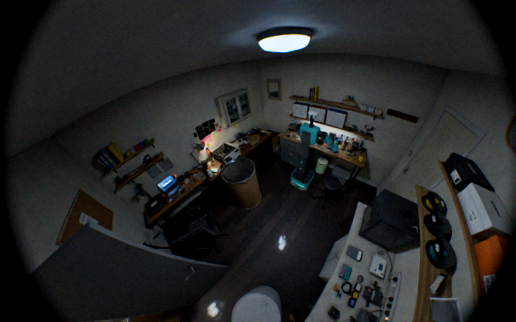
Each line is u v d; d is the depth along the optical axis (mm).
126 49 196
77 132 773
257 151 3221
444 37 145
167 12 139
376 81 1332
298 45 472
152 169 1733
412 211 718
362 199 2065
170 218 2254
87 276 227
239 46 677
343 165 2564
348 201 2107
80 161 860
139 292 466
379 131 1667
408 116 1215
